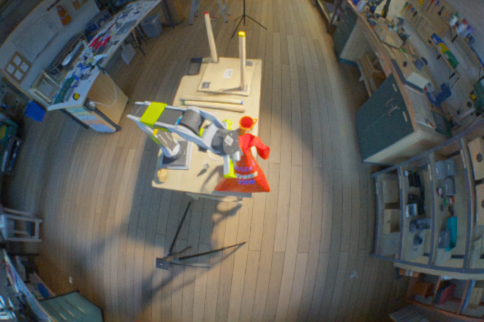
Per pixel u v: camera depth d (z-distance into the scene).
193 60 1.148
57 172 1.662
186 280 1.317
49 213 1.455
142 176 1.641
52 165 1.700
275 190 1.583
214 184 0.870
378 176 1.464
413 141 0.970
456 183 0.685
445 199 0.671
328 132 1.767
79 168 1.678
